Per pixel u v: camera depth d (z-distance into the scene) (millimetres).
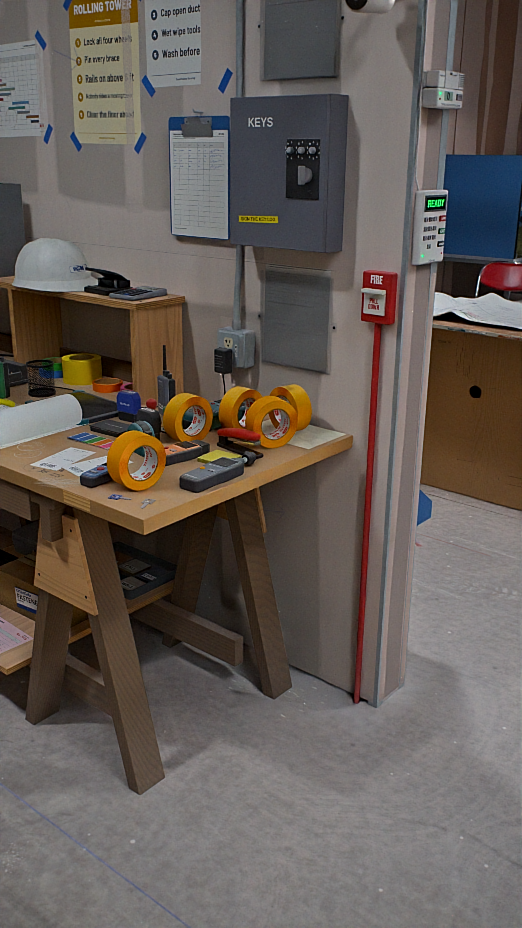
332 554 2456
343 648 2521
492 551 3495
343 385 2280
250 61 2206
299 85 2134
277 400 2144
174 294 2585
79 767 2245
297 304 2307
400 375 2169
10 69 2812
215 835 2026
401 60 1946
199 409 2218
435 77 1922
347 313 2214
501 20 7855
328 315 2251
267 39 2154
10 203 2857
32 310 2862
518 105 8479
